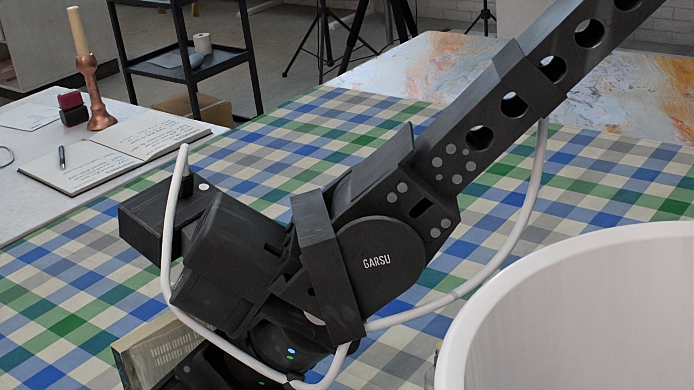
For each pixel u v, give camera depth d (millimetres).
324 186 1144
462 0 5027
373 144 1258
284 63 4690
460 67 1546
